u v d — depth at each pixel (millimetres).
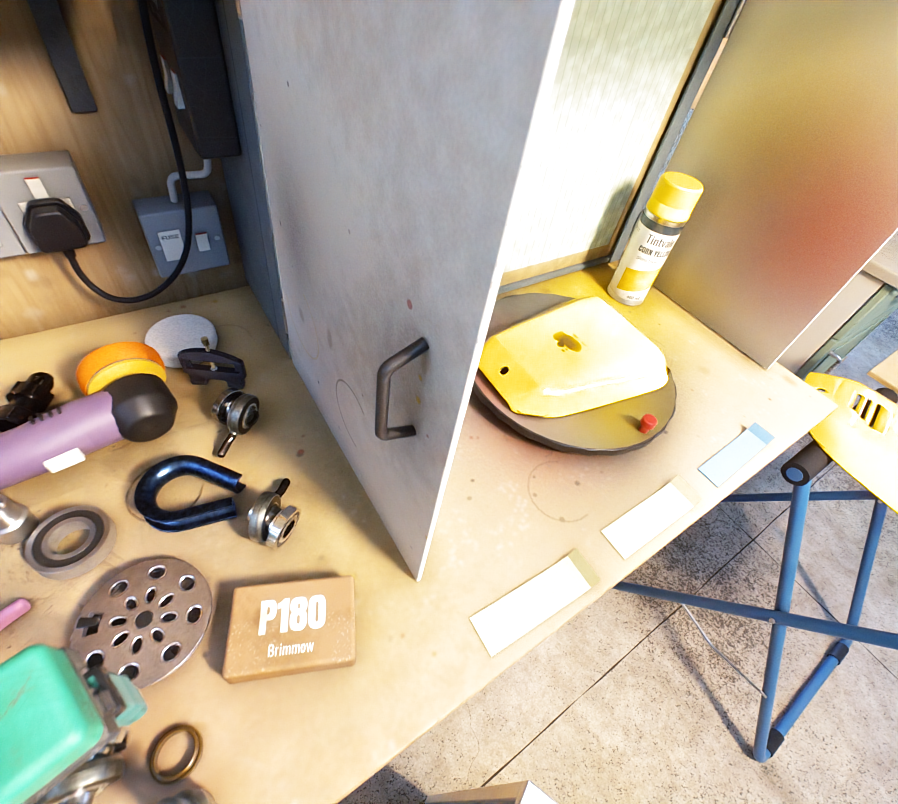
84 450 444
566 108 583
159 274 625
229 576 416
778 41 588
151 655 356
